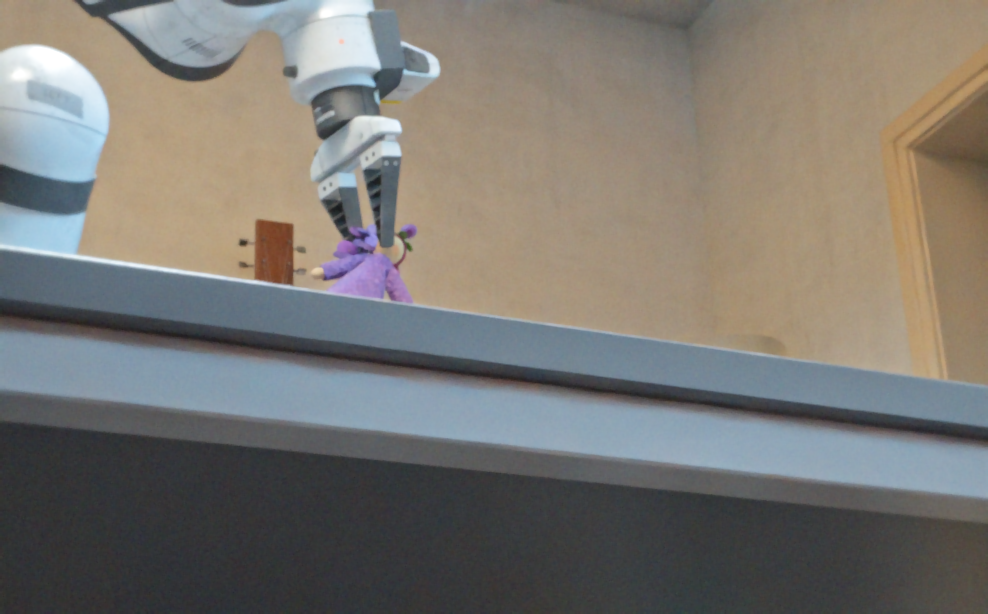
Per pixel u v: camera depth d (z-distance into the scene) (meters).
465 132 3.540
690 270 3.635
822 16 3.355
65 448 0.760
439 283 3.369
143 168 3.206
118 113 3.230
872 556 0.982
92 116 1.173
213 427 0.653
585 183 3.614
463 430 0.683
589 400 0.713
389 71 1.427
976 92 2.853
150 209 3.178
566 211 3.565
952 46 2.940
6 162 1.147
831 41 3.312
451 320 0.689
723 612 1.095
